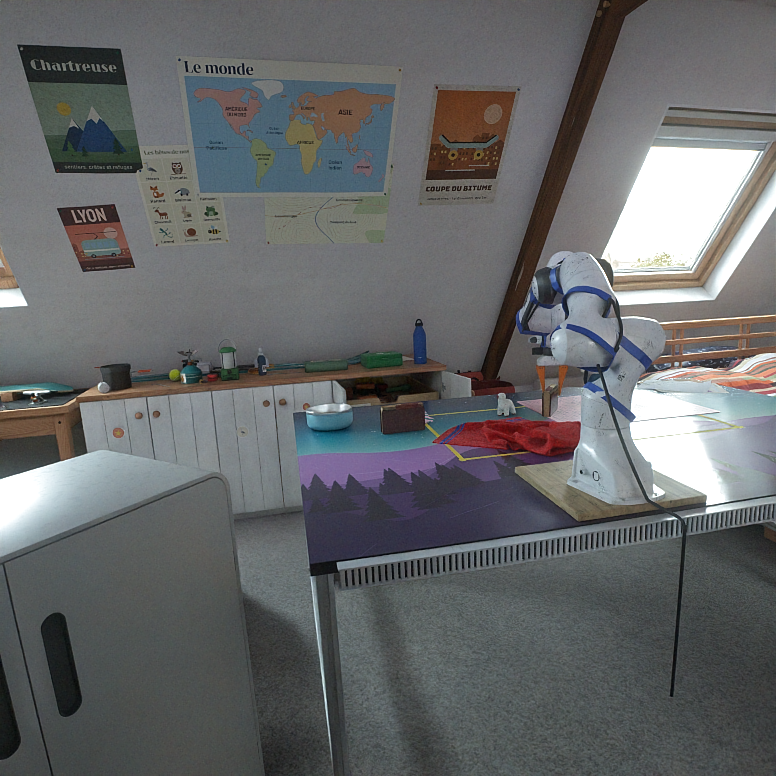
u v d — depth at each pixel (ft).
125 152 7.474
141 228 8.362
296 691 5.402
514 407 6.686
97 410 8.624
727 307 13.098
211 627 3.421
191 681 3.300
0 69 6.414
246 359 10.887
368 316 10.763
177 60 6.797
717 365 11.902
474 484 4.467
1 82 6.516
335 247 9.415
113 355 10.061
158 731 3.103
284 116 7.590
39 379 10.078
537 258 10.288
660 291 12.724
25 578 2.437
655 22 7.727
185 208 8.283
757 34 8.166
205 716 3.409
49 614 2.537
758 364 10.692
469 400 7.636
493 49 7.551
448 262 10.205
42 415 8.571
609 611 6.447
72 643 2.640
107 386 8.715
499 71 7.797
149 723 3.047
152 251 8.692
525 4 7.200
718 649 5.655
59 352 9.730
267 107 7.451
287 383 9.259
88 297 9.040
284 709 5.167
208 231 8.653
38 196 7.640
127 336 9.815
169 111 7.225
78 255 8.438
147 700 3.031
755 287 12.767
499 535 3.547
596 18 7.468
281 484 9.571
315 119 7.715
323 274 9.779
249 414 9.223
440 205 9.255
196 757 3.358
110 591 2.808
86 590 2.694
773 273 12.531
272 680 5.572
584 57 7.831
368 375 9.578
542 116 8.454
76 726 2.671
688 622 6.140
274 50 6.969
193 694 3.317
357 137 8.049
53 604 2.552
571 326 3.950
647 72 8.271
